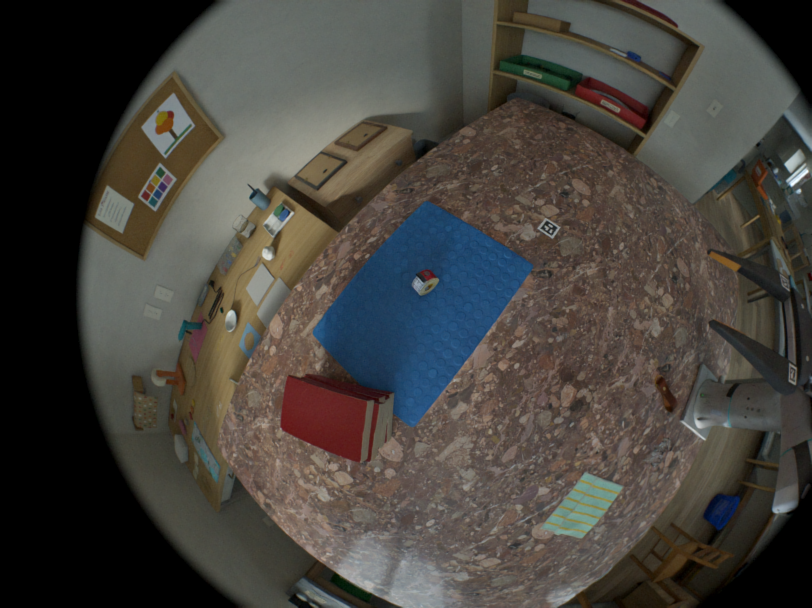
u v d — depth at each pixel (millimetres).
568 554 285
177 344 497
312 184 790
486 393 428
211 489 310
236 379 514
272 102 478
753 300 1280
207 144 330
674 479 328
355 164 835
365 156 849
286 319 466
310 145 817
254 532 373
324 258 514
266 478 328
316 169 821
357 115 923
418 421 407
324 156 849
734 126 411
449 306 475
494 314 471
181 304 499
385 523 327
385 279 492
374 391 399
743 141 423
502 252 511
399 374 434
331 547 276
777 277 85
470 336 457
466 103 1562
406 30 645
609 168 620
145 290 268
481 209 551
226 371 518
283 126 613
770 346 1187
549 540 309
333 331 457
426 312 471
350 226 540
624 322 468
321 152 860
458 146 628
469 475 376
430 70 1037
